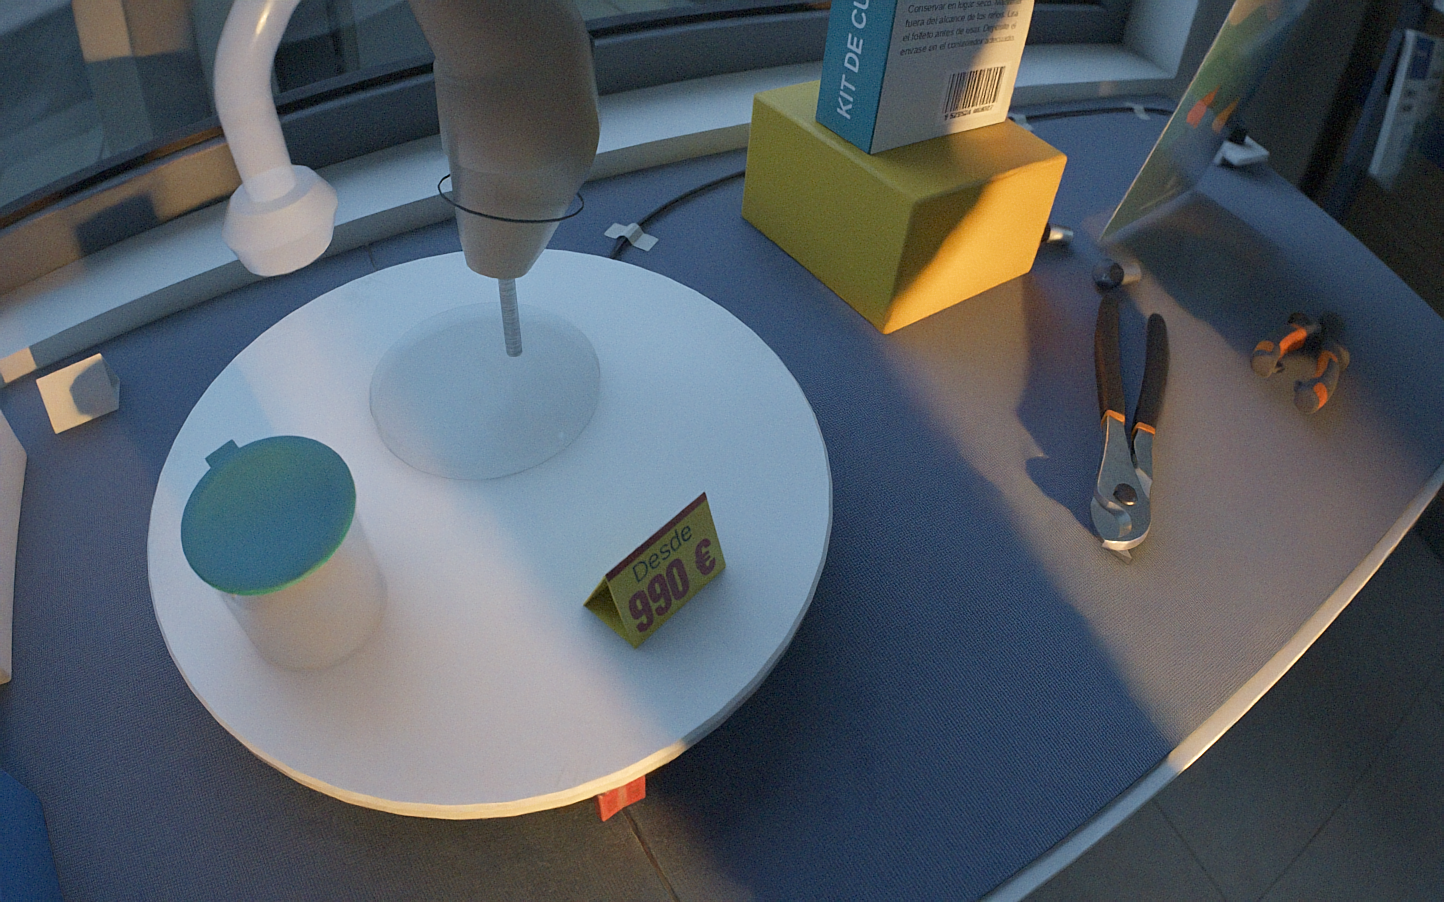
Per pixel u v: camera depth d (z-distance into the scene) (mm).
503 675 313
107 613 363
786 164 540
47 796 293
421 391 405
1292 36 952
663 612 332
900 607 407
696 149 664
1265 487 475
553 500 368
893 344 531
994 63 494
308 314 438
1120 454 466
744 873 320
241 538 270
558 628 328
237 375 405
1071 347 545
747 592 345
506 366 419
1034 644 397
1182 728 367
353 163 606
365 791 276
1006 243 548
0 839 232
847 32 454
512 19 265
